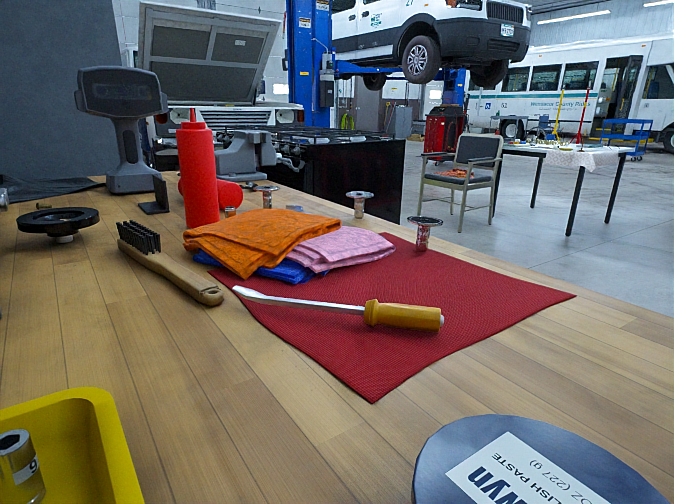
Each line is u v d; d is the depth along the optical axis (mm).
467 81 14582
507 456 210
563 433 226
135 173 930
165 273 488
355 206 760
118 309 419
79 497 218
